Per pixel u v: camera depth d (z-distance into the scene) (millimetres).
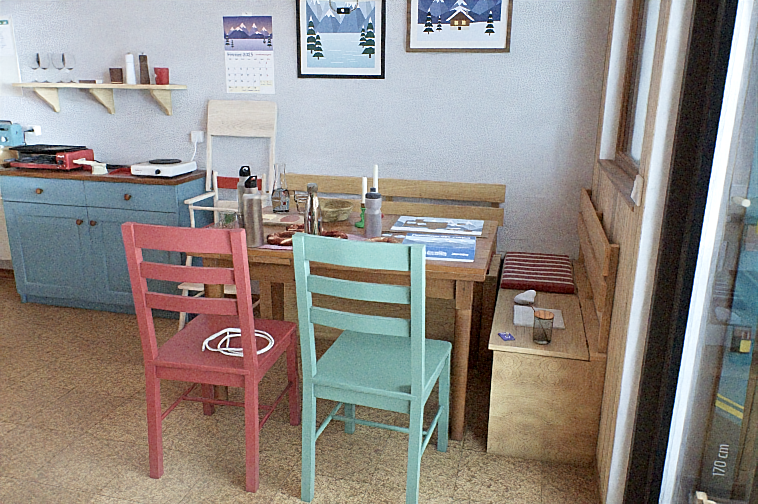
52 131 3943
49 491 2140
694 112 1599
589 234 2625
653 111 1689
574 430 2277
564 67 3112
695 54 1564
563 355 2213
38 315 3688
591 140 3172
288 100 3508
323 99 3457
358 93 3400
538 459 2344
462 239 2400
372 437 2485
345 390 1994
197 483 2192
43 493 2130
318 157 3555
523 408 2303
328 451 2388
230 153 3682
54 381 2902
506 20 3110
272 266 2474
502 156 3302
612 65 2875
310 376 2011
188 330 2371
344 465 2303
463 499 2128
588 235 2778
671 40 1604
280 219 2833
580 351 2219
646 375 1812
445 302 3174
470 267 2214
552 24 3073
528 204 3335
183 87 3602
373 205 2538
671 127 1658
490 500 2123
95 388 2843
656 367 1799
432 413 2667
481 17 3134
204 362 2109
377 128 3426
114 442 2429
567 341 2302
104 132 3853
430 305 3198
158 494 2132
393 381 1994
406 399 1921
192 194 3546
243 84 3546
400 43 3275
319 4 3314
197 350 2200
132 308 3712
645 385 1821
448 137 3345
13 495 2118
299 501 2106
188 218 3524
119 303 3669
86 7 3659
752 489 967
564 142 3206
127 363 3093
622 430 1917
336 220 2871
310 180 3550
